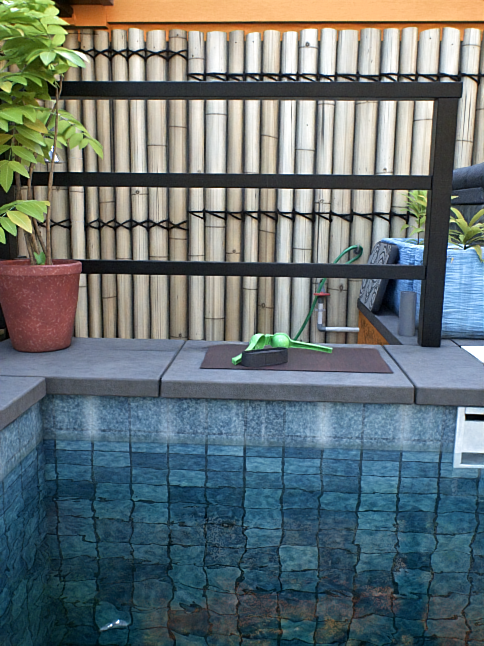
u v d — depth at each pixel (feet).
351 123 9.585
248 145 9.709
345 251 9.647
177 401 5.161
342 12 9.233
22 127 5.782
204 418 5.175
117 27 9.573
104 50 9.533
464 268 6.673
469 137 9.494
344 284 10.032
